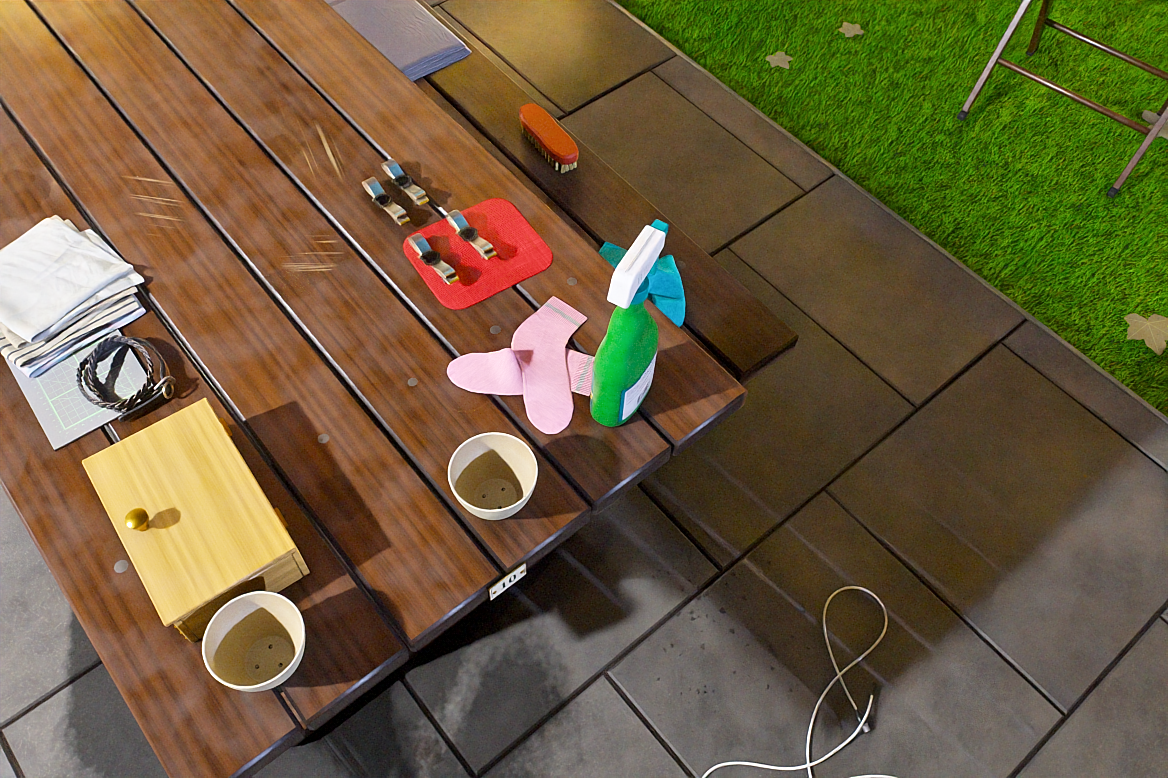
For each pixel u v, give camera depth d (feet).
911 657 6.007
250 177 4.657
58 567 3.567
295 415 3.944
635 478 3.865
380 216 4.543
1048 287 7.671
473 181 4.681
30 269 4.254
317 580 3.566
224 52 5.146
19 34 5.182
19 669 5.829
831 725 5.771
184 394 3.987
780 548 6.383
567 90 8.764
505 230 4.510
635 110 8.639
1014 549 6.420
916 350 7.286
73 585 3.531
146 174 4.651
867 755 5.682
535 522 3.713
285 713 3.305
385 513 3.718
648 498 6.560
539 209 4.593
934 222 8.013
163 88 4.981
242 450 3.852
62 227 4.424
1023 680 5.946
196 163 4.698
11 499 3.716
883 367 7.194
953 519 6.529
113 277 4.226
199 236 4.448
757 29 9.346
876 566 6.331
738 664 5.956
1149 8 9.632
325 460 3.836
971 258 7.836
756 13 9.436
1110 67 9.170
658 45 9.138
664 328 4.231
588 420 3.967
